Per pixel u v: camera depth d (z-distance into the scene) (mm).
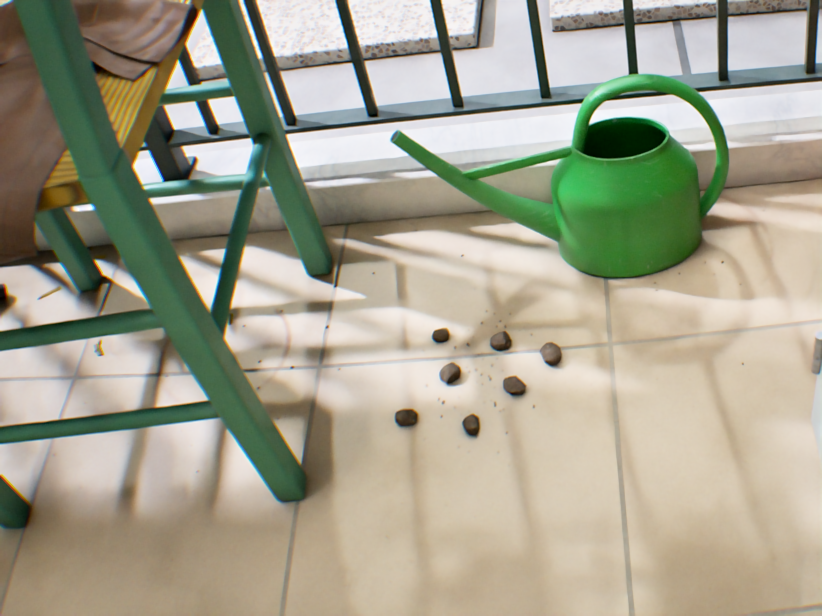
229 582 809
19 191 587
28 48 720
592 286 1087
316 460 918
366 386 990
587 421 946
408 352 1024
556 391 976
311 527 858
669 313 1050
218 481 897
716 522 850
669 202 1036
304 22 1528
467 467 909
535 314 1059
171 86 1466
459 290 1092
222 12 868
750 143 1157
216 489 890
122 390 989
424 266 1124
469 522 861
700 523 850
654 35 1480
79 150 572
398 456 920
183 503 876
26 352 1033
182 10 733
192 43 1566
